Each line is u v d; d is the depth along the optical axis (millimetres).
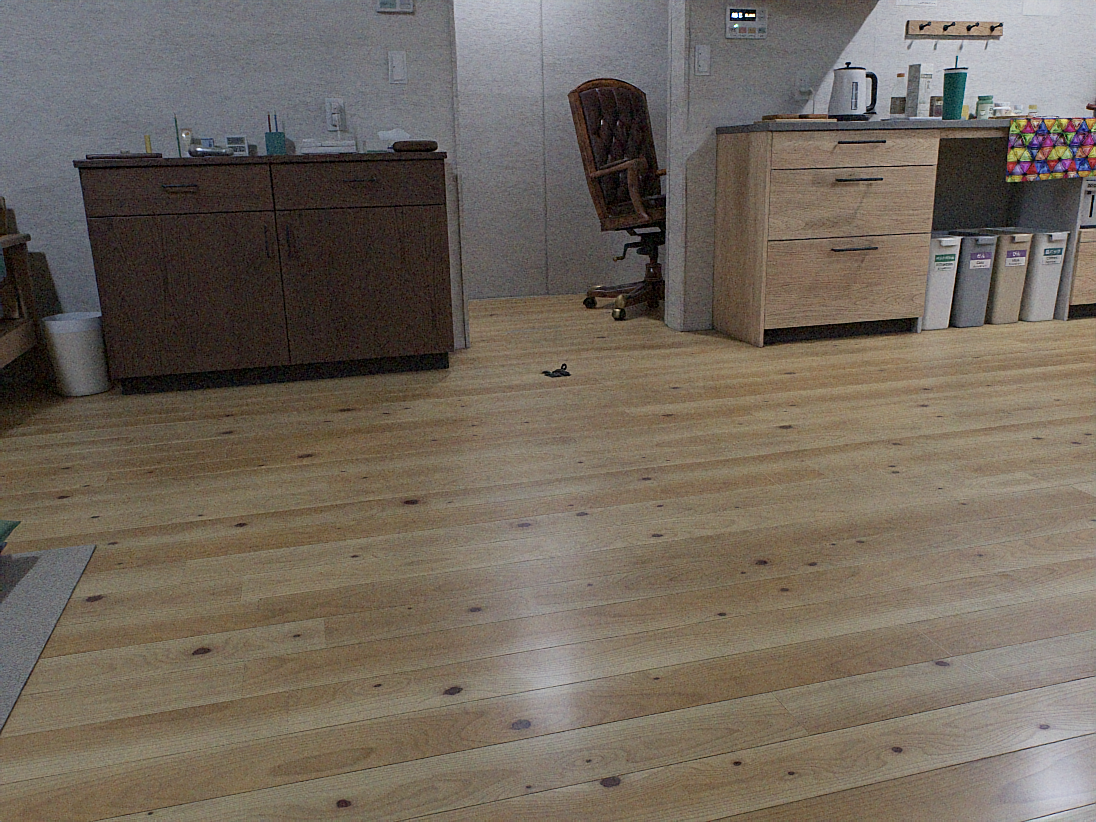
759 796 1101
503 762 1176
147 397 3096
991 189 4262
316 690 1346
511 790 1123
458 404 2909
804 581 1651
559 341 3871
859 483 2131
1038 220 4143
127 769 1179
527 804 1098
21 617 1578
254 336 3150
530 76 4854
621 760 1174
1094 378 3038
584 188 5059
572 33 4822
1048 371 3148
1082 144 3799
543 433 2580
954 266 3855
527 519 1967
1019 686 1312
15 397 3141
